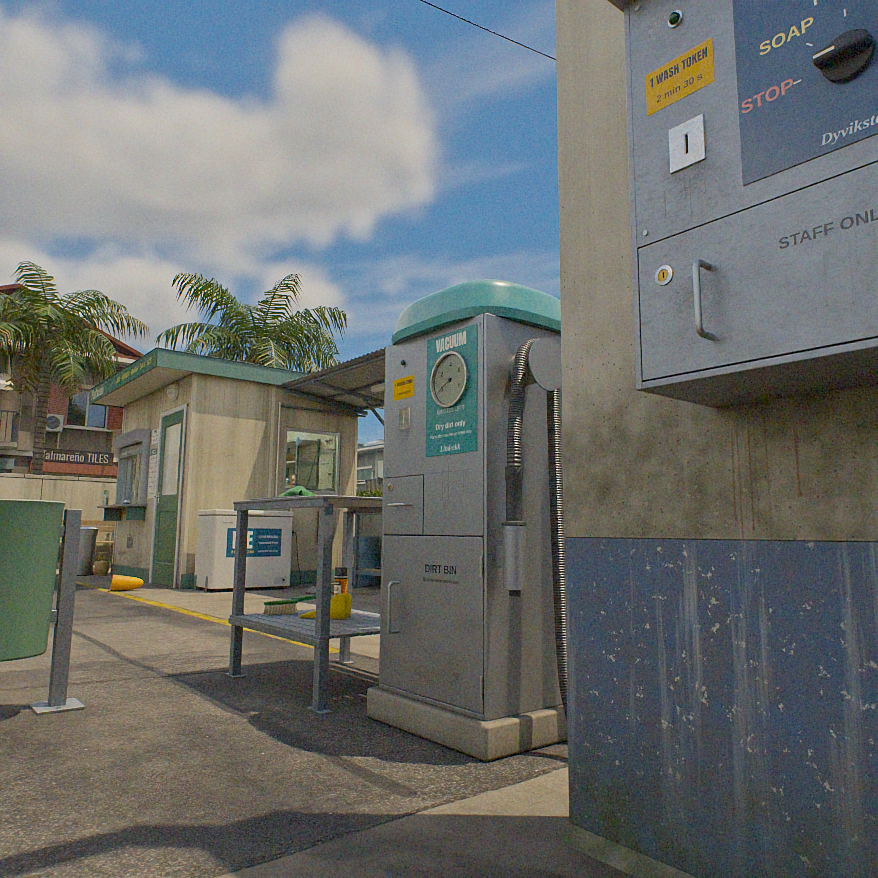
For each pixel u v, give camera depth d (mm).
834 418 1107
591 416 1489
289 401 8495
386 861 1321
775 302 958
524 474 2151
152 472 8596
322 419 8763
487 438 2067
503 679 2007
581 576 1468
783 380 1041
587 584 1454
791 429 1158
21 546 2287
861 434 1075
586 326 1524
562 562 2056
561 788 1711
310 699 2602
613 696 1378
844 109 909
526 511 2140
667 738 1279
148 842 1396
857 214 886
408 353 2418
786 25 982
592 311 1515
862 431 1074
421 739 2112
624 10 1218
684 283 1072
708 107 1069
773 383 1062
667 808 1266
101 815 1525
